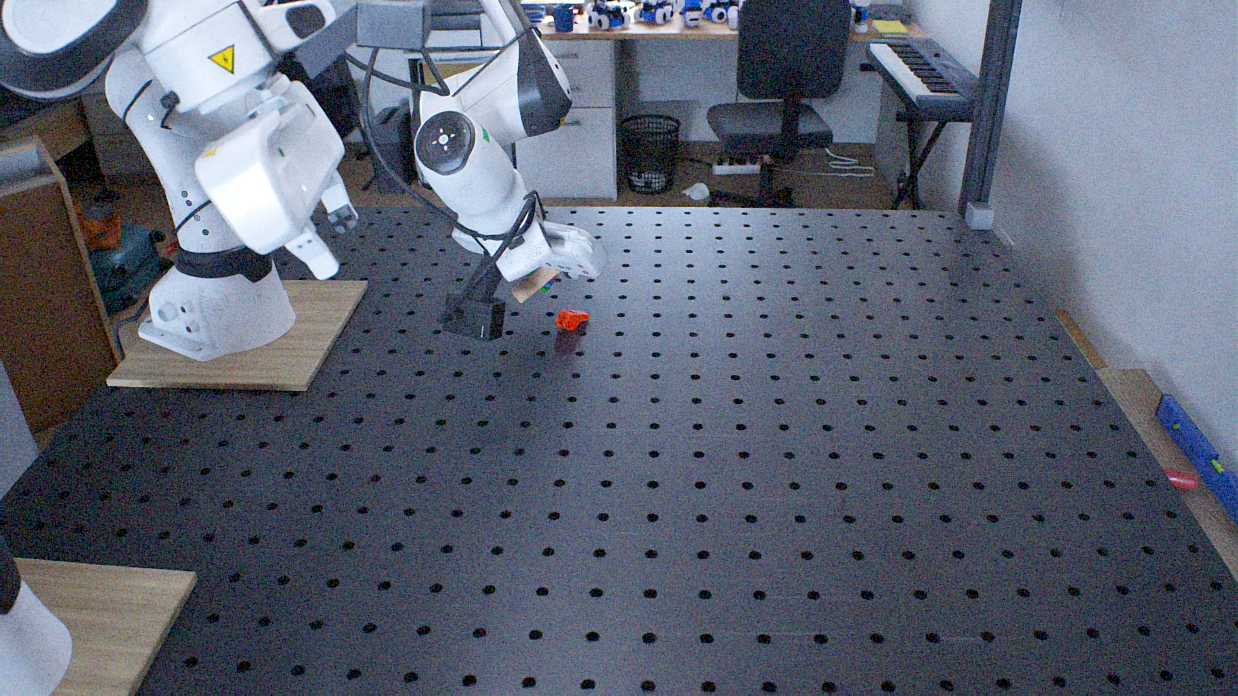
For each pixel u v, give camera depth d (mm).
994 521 900
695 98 4341
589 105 3706
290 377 1108
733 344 1192
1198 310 1730
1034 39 2559
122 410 1065
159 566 838
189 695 709
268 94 669
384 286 1343
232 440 1015
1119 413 1044
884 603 800
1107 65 2110
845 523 893
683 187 4064
